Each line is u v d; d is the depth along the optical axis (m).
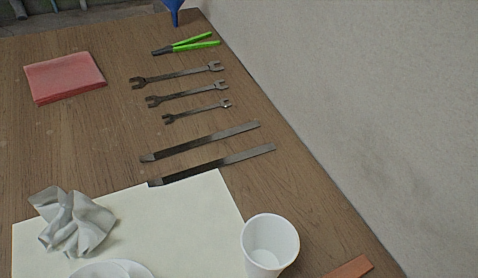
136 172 0.552
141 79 0.714
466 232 0.353
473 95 0.306
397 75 0.379
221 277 0.440
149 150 0.586
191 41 0.826
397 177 0.424
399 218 0.442
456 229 0.364
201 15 0.931
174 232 0.481
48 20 2.428
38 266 0.439
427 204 0.391
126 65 0.755
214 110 0.664
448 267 0.389
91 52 0.785
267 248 0.457
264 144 0.602
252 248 0.452
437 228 0.387
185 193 0.527
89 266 0.374
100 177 0.542
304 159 0.586
